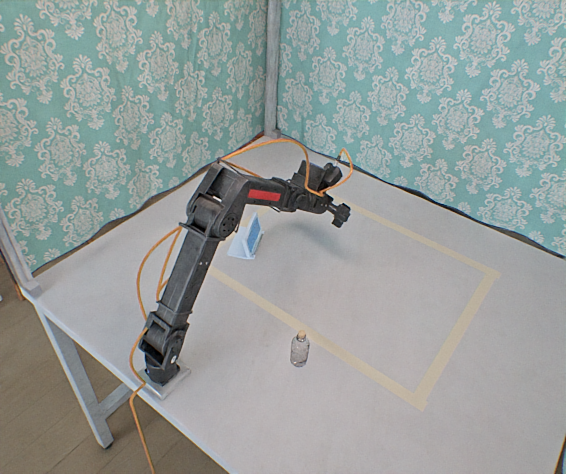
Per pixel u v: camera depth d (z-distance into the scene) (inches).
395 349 43.04
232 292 47.22
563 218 50.94
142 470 67.72
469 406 39.20
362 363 41.80
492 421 38.31
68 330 43.47
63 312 44.52
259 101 66.59
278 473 34.63
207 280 48.26
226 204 33.60
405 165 59.58
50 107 41.58
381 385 40.29
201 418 37.46
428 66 51.34
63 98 42.52
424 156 57.70
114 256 50.20
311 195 44.30
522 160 50.38
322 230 54.72
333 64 58.35
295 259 51.03
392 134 57.96
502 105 48.94
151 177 56.20
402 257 51.97
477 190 55.26
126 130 49.61
